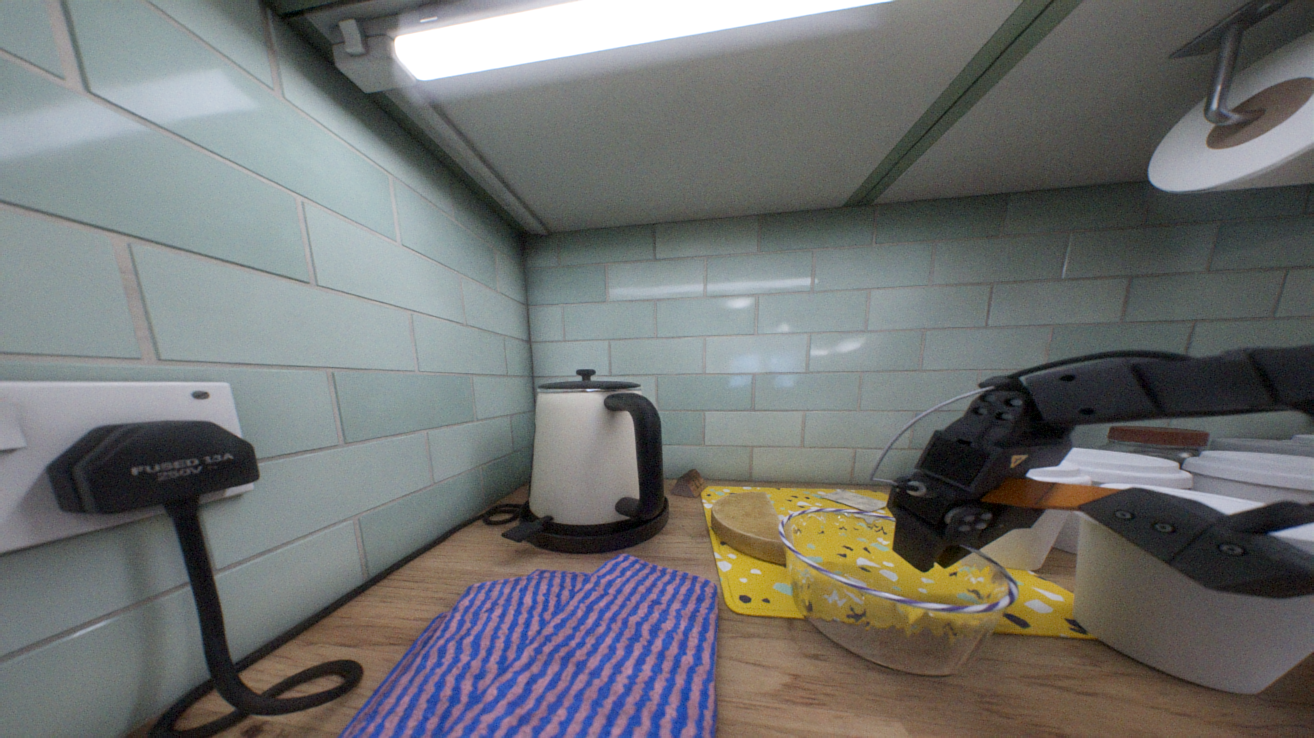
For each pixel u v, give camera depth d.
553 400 0.310
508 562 0.284
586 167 0.342
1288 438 0.396
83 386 0.130
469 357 0.374
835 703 0.156
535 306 0.509
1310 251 0.365
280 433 0.199
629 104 0.265
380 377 0.265
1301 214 0.361
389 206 0.273
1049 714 0.150
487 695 0.136
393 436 0.278
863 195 0.399
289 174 0.204
